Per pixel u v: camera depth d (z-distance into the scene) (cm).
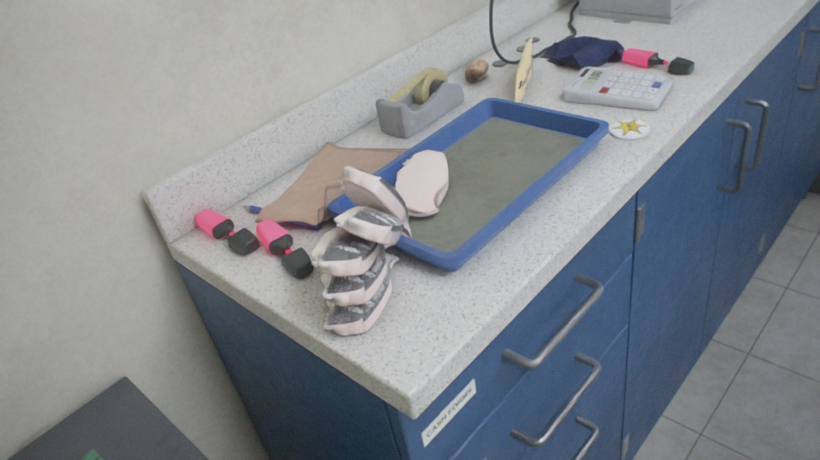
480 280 67.8
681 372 142.7
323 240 65.1
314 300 69.5
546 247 70.6
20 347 76.4
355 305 64.1
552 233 72.5
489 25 108.5
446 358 59.6
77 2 69.7
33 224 73.3
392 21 106.0
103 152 76.9
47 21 68.1
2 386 76.1
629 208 88.8
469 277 68.5
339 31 98.3
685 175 102.9
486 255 71.1
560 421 81.6
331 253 60.8
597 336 94.7
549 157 85.5
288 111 95.7
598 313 92.1
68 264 77.8
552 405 89.5
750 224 150.3
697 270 126.3
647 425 134.1
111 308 83.8
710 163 111.3
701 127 101.8
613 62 108.5
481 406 73.1
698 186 110.0
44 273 75.9
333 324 63.2
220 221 82.4
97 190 77.8
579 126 88.4
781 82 132.5
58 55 69.9
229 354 93.1
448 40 112.8
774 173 153.7
